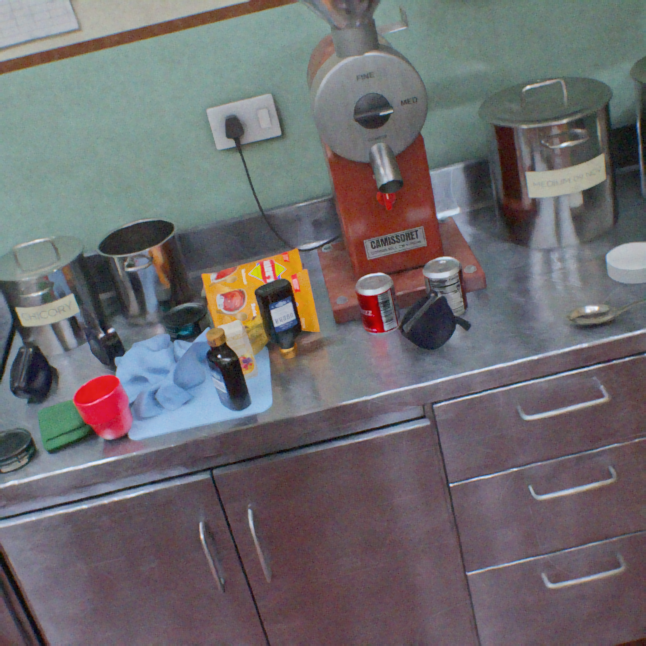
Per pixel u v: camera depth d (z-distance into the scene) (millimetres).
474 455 1773
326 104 1725
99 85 2037
